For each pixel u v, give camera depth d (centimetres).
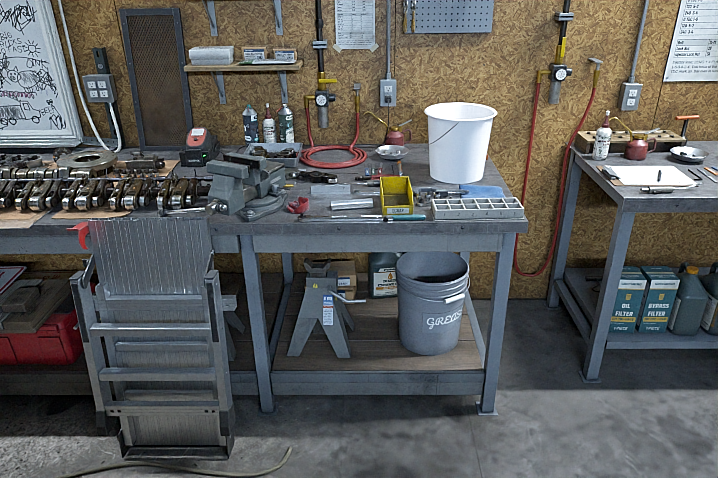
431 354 234.0
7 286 248.4
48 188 202.0
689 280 234.8
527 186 276.8
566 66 242.2
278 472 206.1
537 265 297.2
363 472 205.6
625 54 247.7
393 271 268.1
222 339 190.8
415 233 189.4
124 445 212.7
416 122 263.0
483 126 208.5
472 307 272.8
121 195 201.8
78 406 238.3
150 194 203.2
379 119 253.1
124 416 207.8
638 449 213.3
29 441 221.2
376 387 227.3
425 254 243.3
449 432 222.3
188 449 216.4
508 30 243.8
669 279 230.8
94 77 246.3
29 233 191.6
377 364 229.7
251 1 240.1
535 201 280.4
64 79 250.6
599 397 238.7
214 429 214.0
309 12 241.7
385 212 191.6
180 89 257.7
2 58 247.8
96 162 229.1
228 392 198.3
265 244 193.8
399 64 251.1
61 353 228.6
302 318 231.6
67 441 220.9
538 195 278.9
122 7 242.0
